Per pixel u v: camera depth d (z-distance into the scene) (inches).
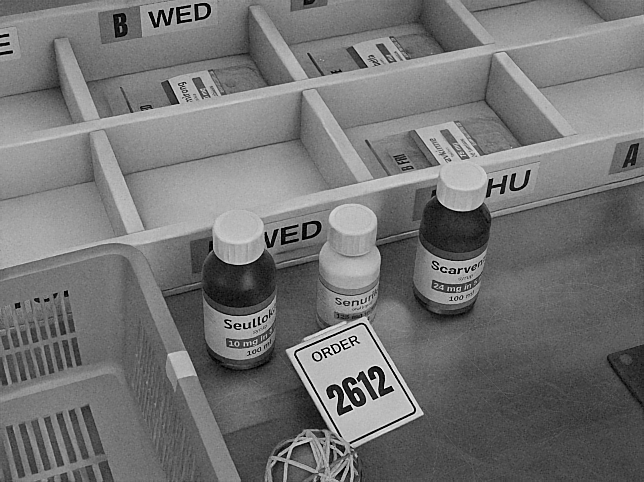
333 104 35.26
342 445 24.92
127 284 27.13
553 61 37.54
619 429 27.98
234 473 22.38
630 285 31.73
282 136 35.36
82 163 33.22
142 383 26.99
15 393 27.89
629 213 33.99
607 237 33.17
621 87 38.43
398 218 32.10
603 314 30.86
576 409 28.39
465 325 30.38
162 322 25.30
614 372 29.34
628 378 28.95
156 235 29.37
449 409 28.25
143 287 26.09
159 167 34.44
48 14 35.50
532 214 33.80
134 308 26.84
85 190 33.53
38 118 36.02
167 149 34.03
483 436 27.67
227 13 37.78
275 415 27.92
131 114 33.15
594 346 29.98
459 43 38.33
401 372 29.08
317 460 24.29
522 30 40.85
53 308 27.11
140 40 37.23
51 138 32.26
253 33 37.96
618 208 34.14
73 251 26.93
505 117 36.38
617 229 33.44
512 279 31.74
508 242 32.86
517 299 31.16
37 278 26.51
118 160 33.63
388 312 30.63
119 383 28.29
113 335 28.13
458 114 36.97
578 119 37.00
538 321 30.58
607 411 28.38
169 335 25.02
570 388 28.89
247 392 28.42
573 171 33.56
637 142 33.74
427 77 35.96
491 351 29.72
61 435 27.07
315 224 31.00
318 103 33.94
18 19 35.23
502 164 32.22
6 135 35.32
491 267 32.06
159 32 37.27
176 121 33.47
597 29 37.46
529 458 27.24
